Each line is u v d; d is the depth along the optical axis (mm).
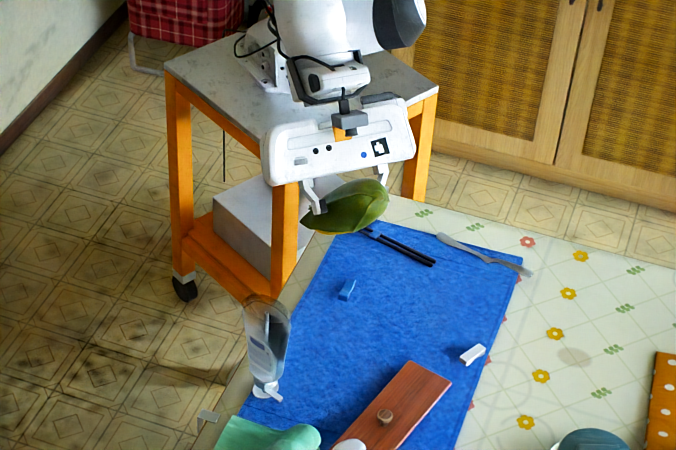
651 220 3311
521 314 2048
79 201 3272
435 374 1926
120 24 3868
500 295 2072
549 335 2016
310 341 1980
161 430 2737
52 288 3037
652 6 2948
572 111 3200
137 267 3102
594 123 3195
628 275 2126
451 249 2148
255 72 2572
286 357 1953
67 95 3602
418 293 2067
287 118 2480
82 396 2797
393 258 2126
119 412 2768
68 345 2906
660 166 3206
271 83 2546
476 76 3231
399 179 3391
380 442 1826
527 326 2029
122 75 3684
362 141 1676
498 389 1929
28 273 3071
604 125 3189
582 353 1991
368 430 1841
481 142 3355
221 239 2862
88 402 2785
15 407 2766
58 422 2741
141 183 3334
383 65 2626
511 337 2010
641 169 3234
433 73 3271
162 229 3207
